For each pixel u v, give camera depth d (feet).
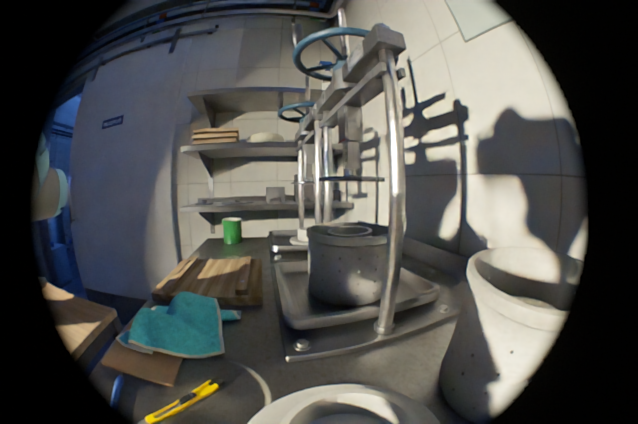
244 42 4.012
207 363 0.712
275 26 4.095
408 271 1.461
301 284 1.531
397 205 0.859
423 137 1.971
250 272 1.702
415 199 2.195
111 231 3.640
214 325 0.959
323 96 1.606
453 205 1.641
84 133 3.122
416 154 2.120
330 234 1.349
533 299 0.515
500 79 0.900
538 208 0.794
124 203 3.685
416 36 1.664
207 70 3.935
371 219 3.239
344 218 4.363
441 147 1.732
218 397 0.531
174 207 4.139
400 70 0.799
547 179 0.702
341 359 0.802
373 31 0.742
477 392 0.318
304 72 1.460
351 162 1.322
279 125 4.432
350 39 3.337
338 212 4.706
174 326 0.785
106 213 3.571
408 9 1.590
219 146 3.230
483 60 0.985
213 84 4.019
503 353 0.295
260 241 2.987
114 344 0.588
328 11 3.735
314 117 2.034
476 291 0.468
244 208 3.414
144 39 3.298
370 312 1.001
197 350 0.770
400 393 0.519
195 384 0.568
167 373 0.563
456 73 1.328
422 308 1.091
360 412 0.457
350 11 3.072
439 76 1.548
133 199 3.736
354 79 1.159
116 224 3.666
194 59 3.813
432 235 1.928
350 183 4.002
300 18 4.017
